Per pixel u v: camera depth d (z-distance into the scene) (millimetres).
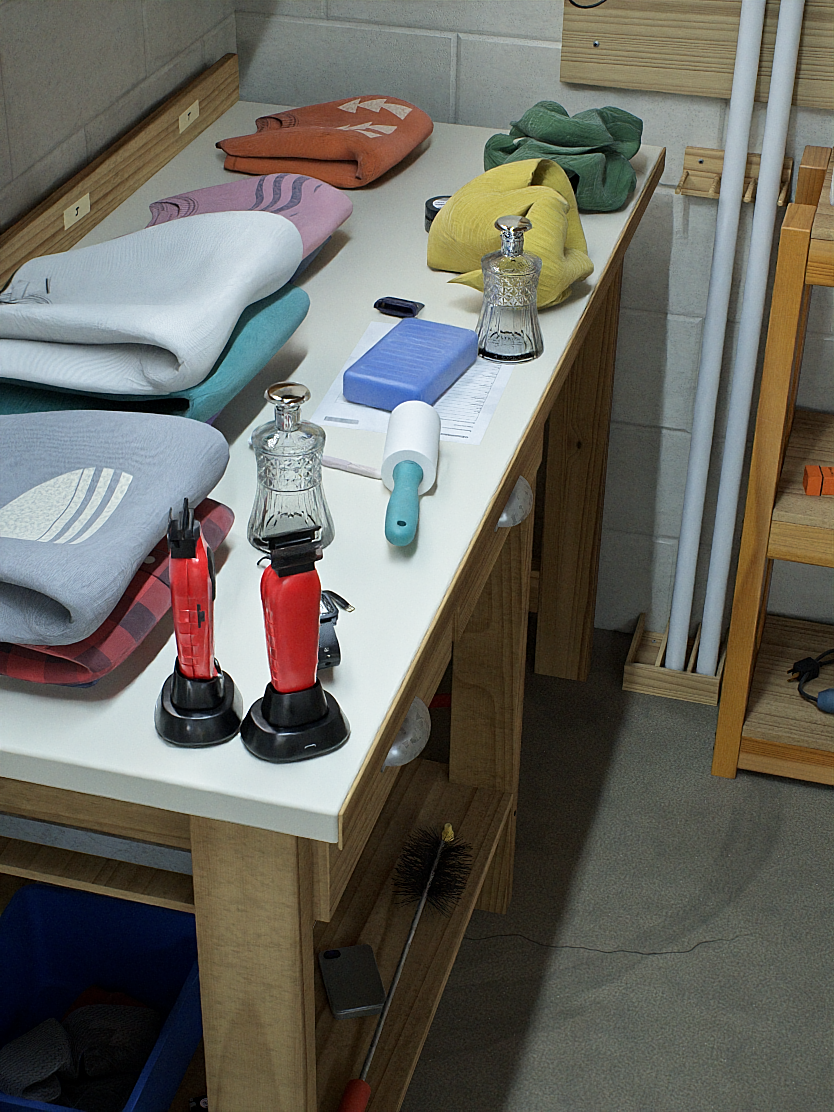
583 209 2373
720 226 2638
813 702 2819
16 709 1455
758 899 2591
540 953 2494
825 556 2574
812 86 2561
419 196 2402
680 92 2616
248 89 2815
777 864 2653
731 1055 2345
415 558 1654
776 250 2719
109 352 1736
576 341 2071
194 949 2053
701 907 2575
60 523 1542
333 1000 2101
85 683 1479
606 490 3008
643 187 2447
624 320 2842
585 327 2119
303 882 1450
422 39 2699
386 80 2747
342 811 1357
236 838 1424
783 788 2799
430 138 2591
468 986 2440
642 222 2752
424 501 1739
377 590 1608
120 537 1470
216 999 1527
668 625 3078
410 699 1519
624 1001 2421
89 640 1440
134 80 2433
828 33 2518
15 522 1543
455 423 1872
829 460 2684
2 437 1634
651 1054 2345
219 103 2638
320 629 1476
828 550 2568
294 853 1416
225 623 1561
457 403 1909
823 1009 2415
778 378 2452
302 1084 1555
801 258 2358
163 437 1580
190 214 2207
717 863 2653
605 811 2747
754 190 2660
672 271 2780
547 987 2440
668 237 2754
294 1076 1550
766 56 2557
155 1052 1866
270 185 2203
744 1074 2319
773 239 2711
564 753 2863
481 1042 2357
